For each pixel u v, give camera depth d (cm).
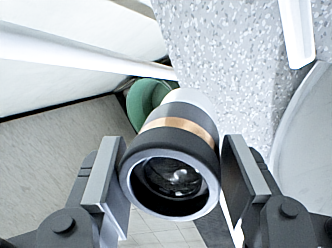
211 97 18.5
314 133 18.2
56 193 61.9
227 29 15.0
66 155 66.8
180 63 17.2
